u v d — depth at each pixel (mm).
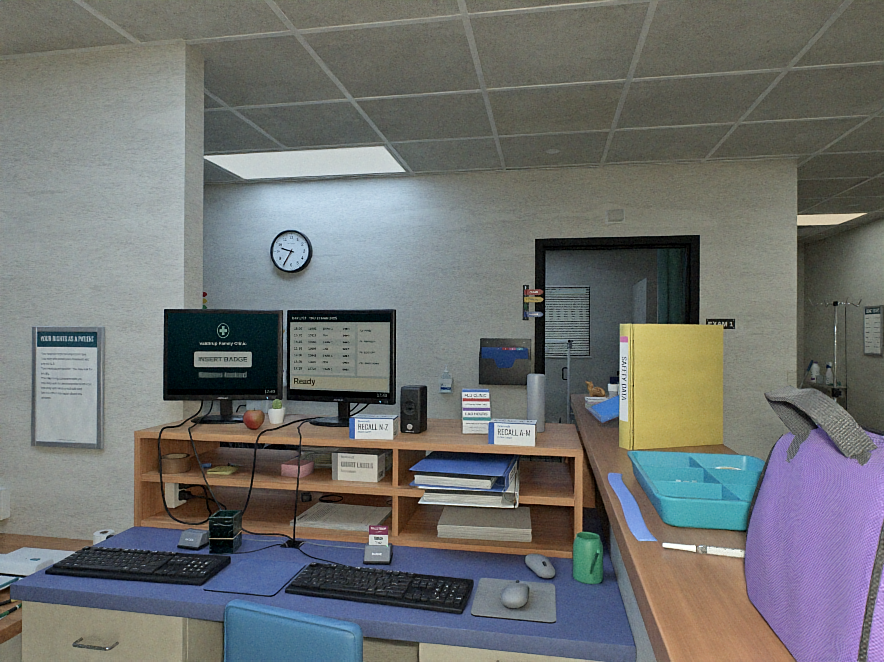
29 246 2265
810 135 3120
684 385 1405
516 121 2940
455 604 1328
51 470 2243
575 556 1496
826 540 446
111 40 2145
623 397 1381
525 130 3070
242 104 2742
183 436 1854
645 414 1372
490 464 1666
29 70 2268
